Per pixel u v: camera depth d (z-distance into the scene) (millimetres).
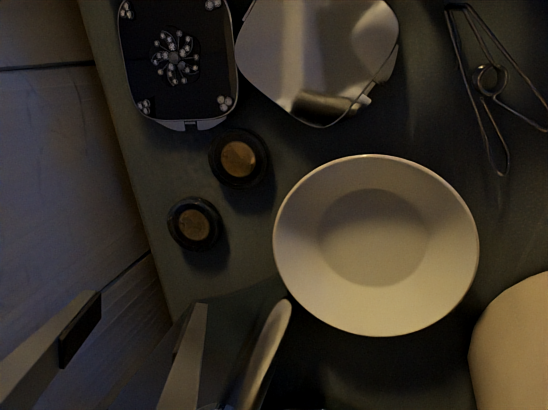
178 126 250
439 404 277
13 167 215
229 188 261
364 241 241
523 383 177
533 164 210
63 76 251
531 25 190
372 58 201
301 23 204
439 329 257
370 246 241
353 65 204
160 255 295
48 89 240
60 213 242
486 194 221
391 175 214
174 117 244
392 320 241
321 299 250
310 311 248
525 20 190
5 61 214
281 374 304
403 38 206
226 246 277
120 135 269
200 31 221
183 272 295
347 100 211
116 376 277
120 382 280
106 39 248
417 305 235
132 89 245
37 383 134
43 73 237
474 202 224
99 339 264
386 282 246
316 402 293
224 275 286
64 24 254
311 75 211
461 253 216
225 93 230
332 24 200
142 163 272
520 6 188
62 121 248
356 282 252
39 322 223
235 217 267
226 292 291
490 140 212
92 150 270
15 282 212
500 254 231
